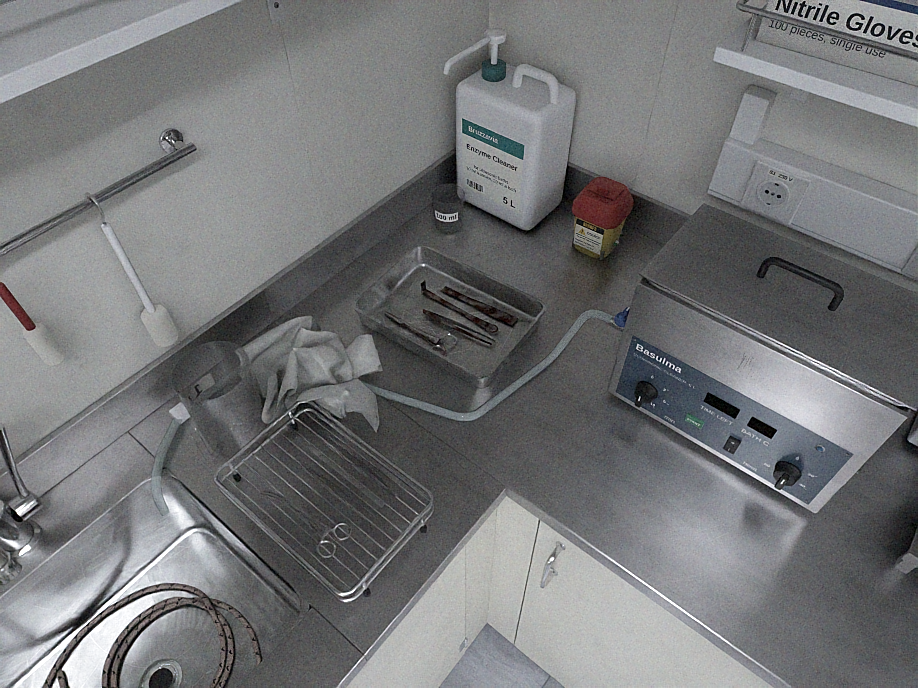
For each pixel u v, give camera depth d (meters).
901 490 0.924
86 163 0.759
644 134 1.156
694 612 0.819
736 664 0.895
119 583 1.010
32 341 0.769
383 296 1.167
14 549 0.862
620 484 0.933
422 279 1.201
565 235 1.279
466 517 0.903
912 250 0.936
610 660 1.198
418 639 1.120
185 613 0.998
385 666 1.037
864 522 0.894
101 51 0.539
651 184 1.211
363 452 0.970
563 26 1.129
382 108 1.110
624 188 1.162
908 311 0.786
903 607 0.821
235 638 0.974
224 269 1.008
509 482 0.937
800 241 1.089
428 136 1.250
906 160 0.913
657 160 1.171
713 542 0.877
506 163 1.192
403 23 1.051
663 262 0.843
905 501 0.913
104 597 0.999
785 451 0.851
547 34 1.159
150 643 0.970
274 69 0.900
